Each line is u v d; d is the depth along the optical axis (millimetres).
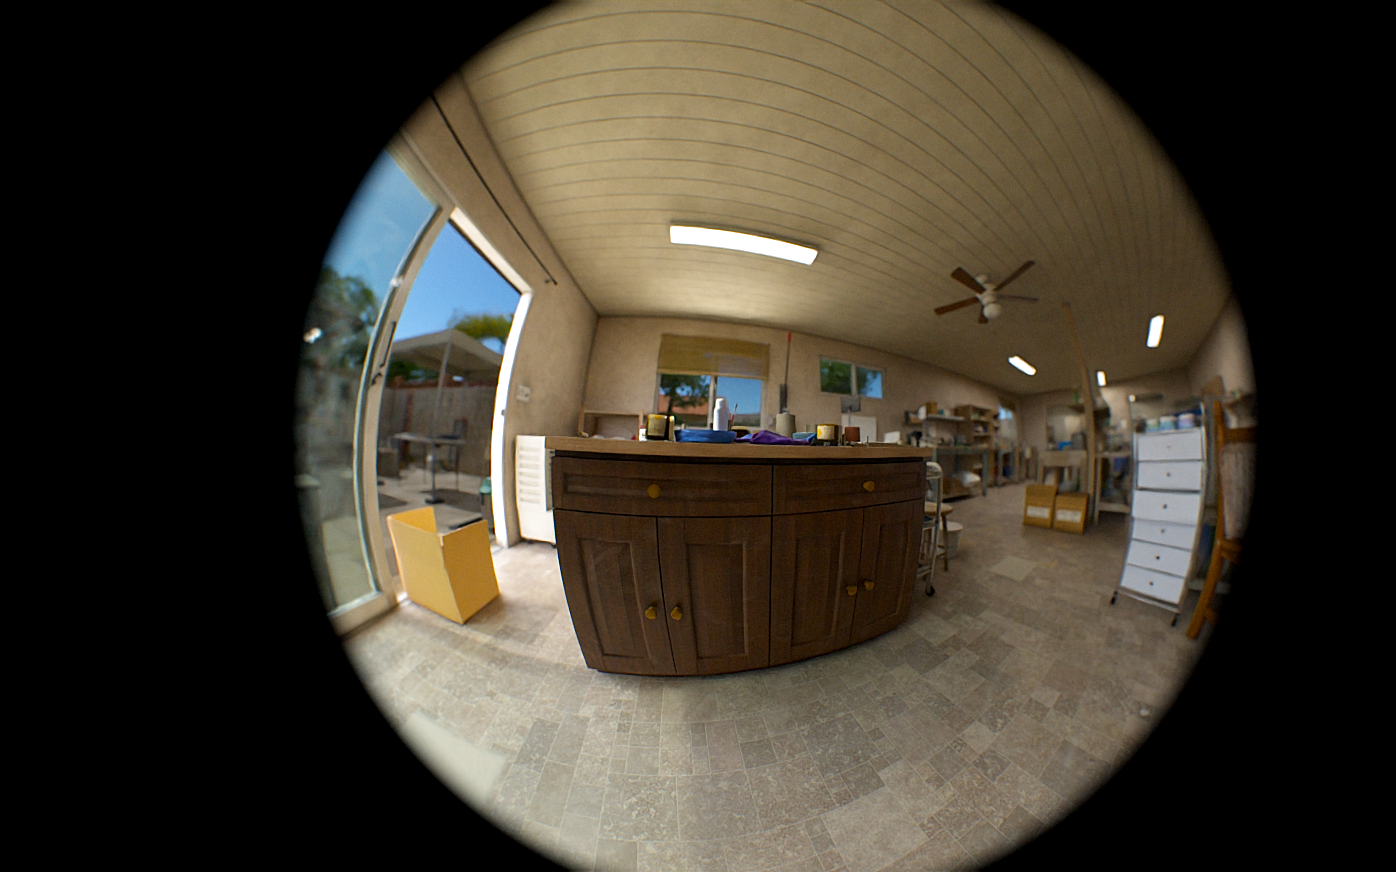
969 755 179
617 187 947
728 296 2445
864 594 728
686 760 264
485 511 1140
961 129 479
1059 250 905
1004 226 987
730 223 1439
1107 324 1312
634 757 232
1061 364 2812
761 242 1559
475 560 533
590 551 508
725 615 595
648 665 504
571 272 1643
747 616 611
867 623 735
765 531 648
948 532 1470
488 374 2720
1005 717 236
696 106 543
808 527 685
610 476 547
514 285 1464
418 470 1799
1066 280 1142
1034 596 722
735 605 609
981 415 4320
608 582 511
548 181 693
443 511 1077
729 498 636
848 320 2890
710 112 590
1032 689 272
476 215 444
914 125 560
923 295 2135
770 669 658
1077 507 1206
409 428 1981
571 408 2179
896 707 426
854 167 923
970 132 472
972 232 1169
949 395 4204
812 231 1516
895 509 783
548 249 1221
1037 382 4019
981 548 1490
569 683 390
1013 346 2740
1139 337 1087
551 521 1297
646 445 554
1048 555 1043
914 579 801
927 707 392
